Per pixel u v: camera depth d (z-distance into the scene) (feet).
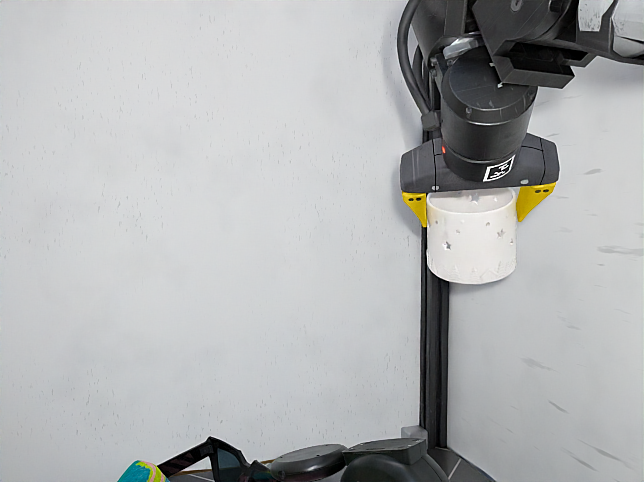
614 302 1.780
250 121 2.469
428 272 2.664
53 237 2.267
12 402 2.264
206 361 2.478
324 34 2.540
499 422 2.367
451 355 2.699
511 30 1.001
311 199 2.563
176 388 2.459
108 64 2.275
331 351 2.640
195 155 2.416
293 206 2.548
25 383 2.273
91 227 2.291
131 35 2.295
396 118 2.673
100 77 2.269
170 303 2.427
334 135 2.584
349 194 2.628
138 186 2.339
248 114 2.463
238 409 2.520
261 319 2.543
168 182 2.392
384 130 2.664
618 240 1.760
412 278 2.734
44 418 2.301
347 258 2.644
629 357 1.731
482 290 2.460
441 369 2.694
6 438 2.266
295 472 1.839
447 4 1.193
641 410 1.698
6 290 2.233
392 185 2.689
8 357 2.250
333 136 2.583
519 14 0.983
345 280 2.646
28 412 2.283
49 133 2.241
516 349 2.257
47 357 2.290
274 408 2.590
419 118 2.697
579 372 1.932
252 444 2.556
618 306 1.765
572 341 1.962
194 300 2.453
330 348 2.637
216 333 2.478
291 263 2.562
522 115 1.171
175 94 2.380
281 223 2.545
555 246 2.037
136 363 2.377
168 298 2.422
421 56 1.408
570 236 1.963
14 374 2.260
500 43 1.027
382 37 2.635
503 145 1.246
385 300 2.716
